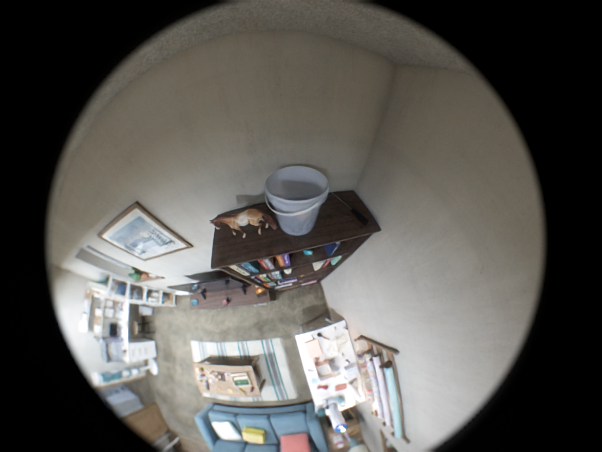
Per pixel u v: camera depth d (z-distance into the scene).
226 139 0.287
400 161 0.305
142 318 1.345
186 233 0.597
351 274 0.915
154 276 0.993
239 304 1.414
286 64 0.127
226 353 1.410
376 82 0.159
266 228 0.500
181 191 0.374
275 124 0.290
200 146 0.269
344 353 0.948
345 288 1.069
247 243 0.465
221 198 0.490
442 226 0.220
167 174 0.286
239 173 0.417
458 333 0.128
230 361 1.263
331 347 0.991
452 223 0.185
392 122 0.251
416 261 0.340
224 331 1.616
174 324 1.524
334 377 0.807
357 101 0.233
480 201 0.092
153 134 0.151
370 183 0.507
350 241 0.785
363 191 0.577
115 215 0.243
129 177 0.192
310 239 0.472
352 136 0.361
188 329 1.532
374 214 0.543
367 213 0.543
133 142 0.122
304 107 0.254
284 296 1.976
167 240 0.566
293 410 0.794
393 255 0.463
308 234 0.483
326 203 0.571
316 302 1.917
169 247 0.629
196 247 0.752
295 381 1.222
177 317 1.612
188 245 0.672
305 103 0.242
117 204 0.219
